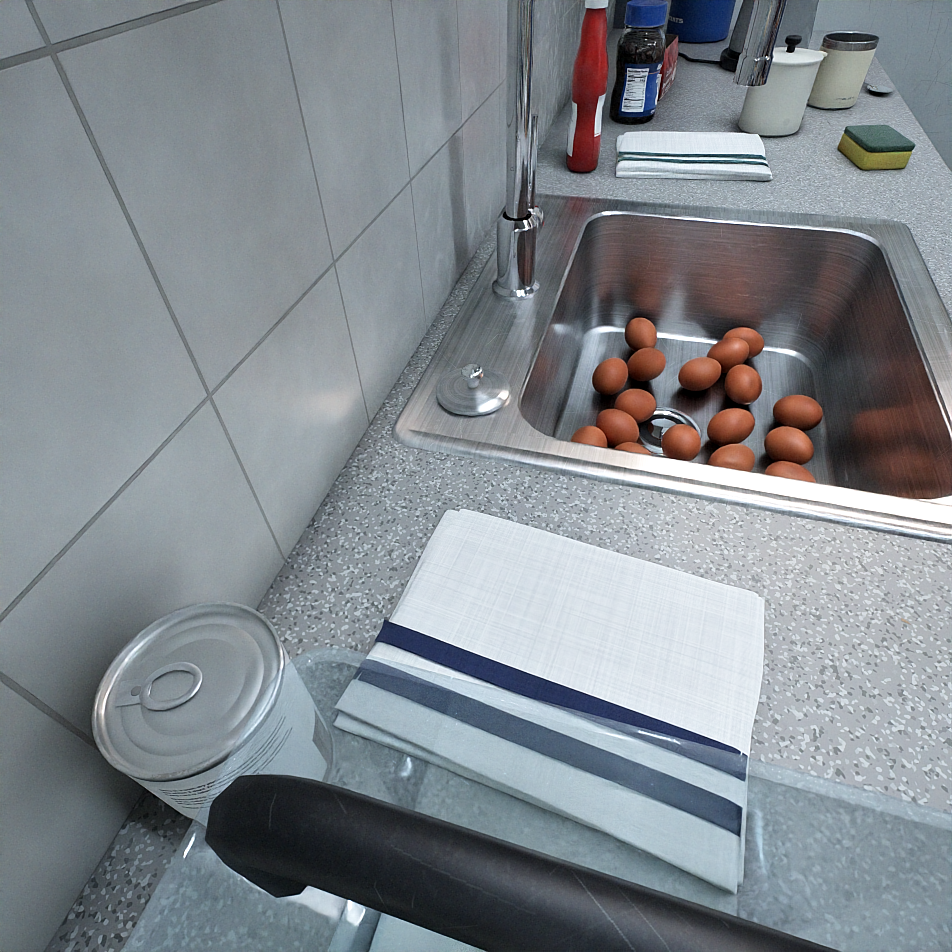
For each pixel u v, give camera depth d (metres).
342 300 0.432
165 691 0.246
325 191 0.384
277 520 0.400
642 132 0.979
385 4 0.415
